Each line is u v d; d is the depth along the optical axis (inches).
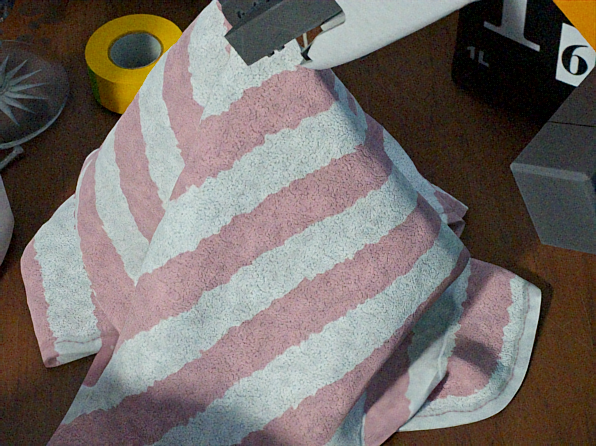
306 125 21.87
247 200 22.46
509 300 26.48
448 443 24.97
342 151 22.22
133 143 24.07
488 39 28.68
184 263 22.74
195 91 22.22
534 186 15.34
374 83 30.55
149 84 23.22
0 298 27.33
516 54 28.46
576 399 25.42
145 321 23.25
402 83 30.52
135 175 24.38
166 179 23.91
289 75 21.33
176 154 23.41
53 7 32.48
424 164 29.05
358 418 24.82
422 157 29.18
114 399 24.06
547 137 15.48
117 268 26.25
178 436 23.77
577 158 14.99
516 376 25.65
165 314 23.07
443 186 28.67
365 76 30.69
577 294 26.87
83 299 26.84
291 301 23.52
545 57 28.04
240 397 23.89
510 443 24.92
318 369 23.78
